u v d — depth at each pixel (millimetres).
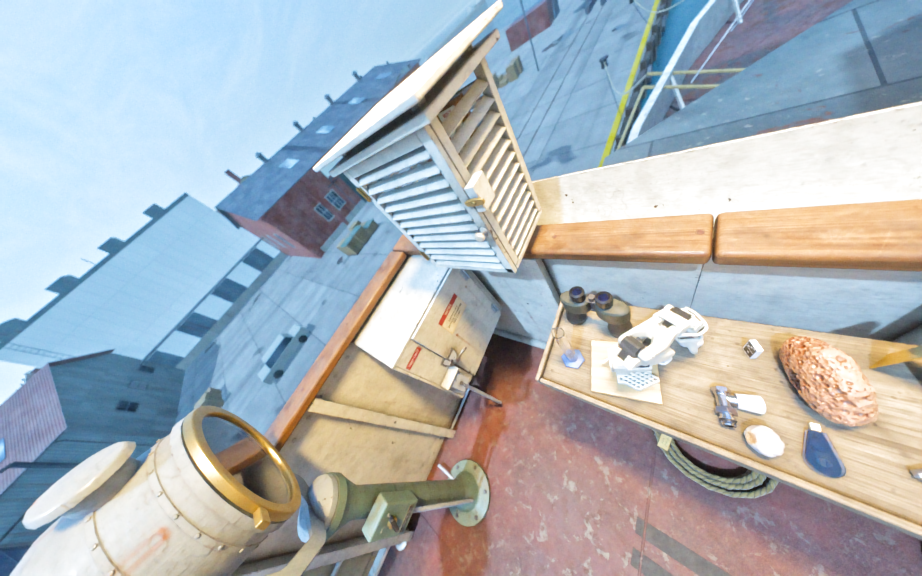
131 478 446
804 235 389
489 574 1147
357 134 389
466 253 632
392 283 1142
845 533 765
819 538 782
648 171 572
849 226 367
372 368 1165
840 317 511
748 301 583
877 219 355
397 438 1329
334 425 1053
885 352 433
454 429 1640
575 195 711
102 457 435
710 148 487
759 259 412
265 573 856
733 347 541
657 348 430
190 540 423
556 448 1282
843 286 454
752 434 438
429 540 1355
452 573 1221
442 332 962
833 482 391
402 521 881
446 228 578
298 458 957
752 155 465
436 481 1177
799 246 385
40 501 391
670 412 536
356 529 1193
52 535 399
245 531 475
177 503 429
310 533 642
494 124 479
